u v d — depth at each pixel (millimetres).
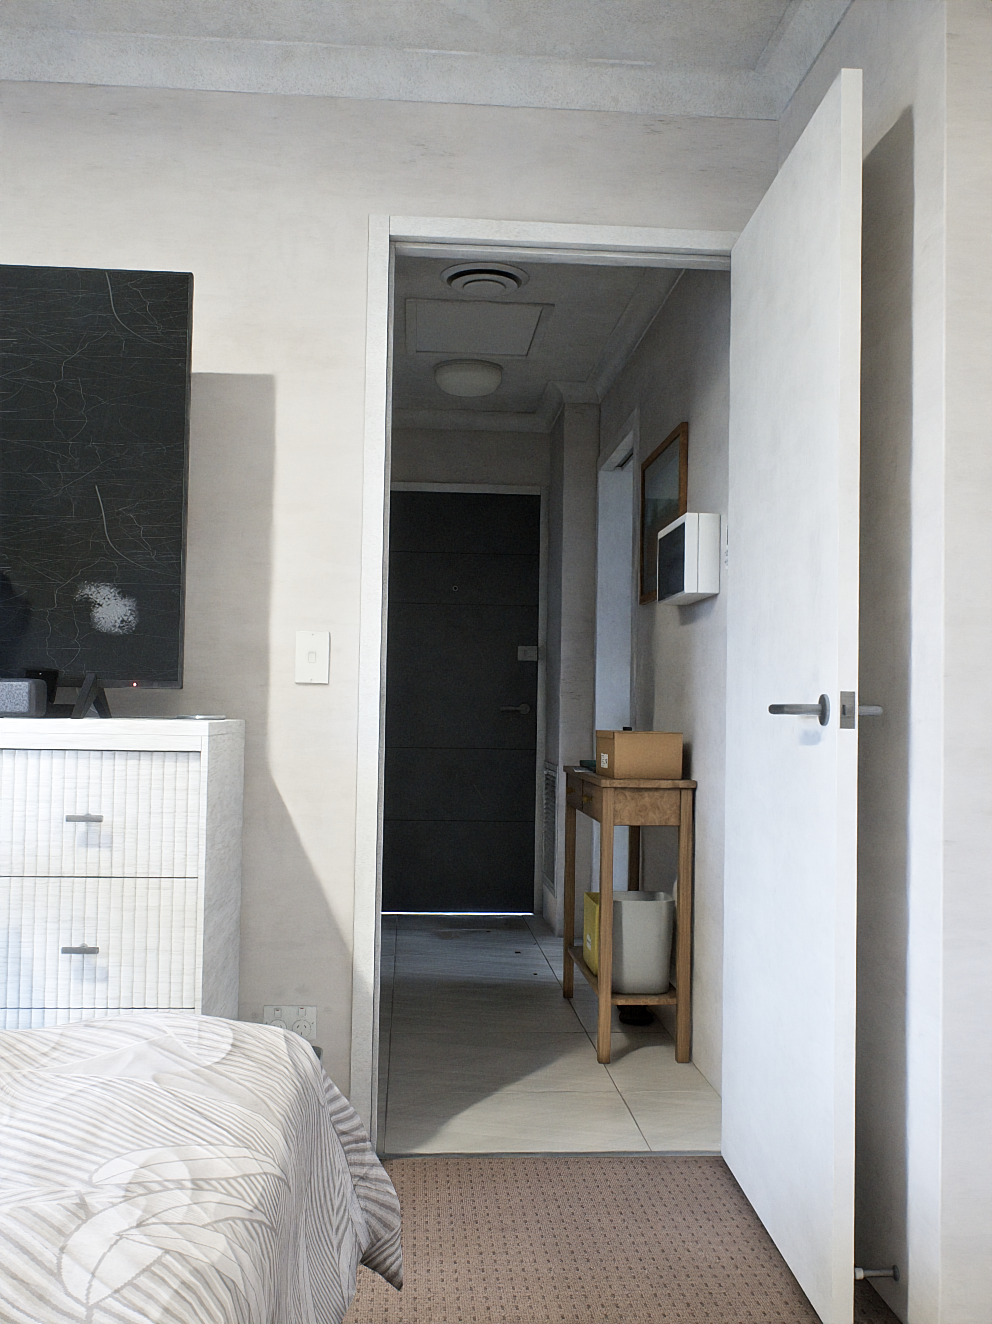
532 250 2874
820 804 2090
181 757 2248
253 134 2809
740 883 2654
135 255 2781
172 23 2676
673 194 2875
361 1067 2745
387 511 2829
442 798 6077
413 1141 2876
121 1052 1341
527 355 5088
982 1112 1932
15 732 2216
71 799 2231
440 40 2726
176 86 2793
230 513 2777
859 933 2283
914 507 2071
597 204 2861
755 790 2538
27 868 2222
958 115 1984
